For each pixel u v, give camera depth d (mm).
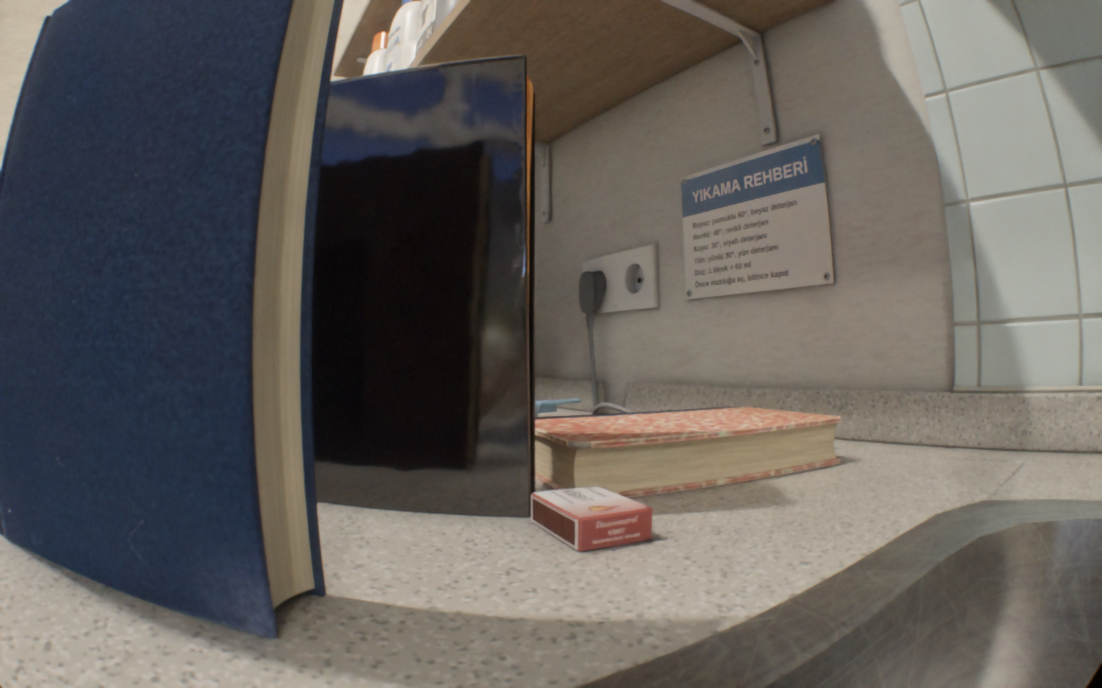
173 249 140
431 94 299
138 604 134
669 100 716
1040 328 318
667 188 724
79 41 151
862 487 300
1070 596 152
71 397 142
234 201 139
